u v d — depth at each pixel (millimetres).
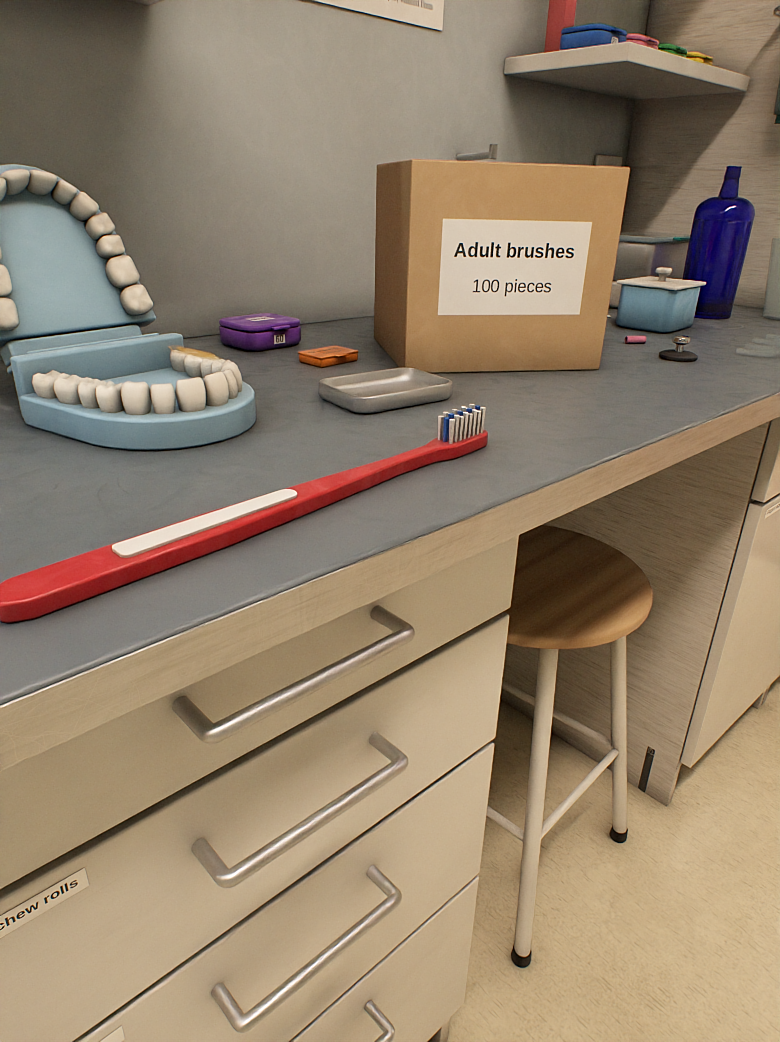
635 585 895
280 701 375
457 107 1035
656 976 947
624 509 1112
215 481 453
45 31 668
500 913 1023
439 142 1034
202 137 800
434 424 576
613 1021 894
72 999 394
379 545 378
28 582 312
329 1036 614
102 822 366
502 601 568
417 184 654
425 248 680
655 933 1002
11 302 556
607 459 515
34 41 665
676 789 1247
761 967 962
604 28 970
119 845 379
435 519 409
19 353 571
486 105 1072
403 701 519
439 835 629
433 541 401
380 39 912
